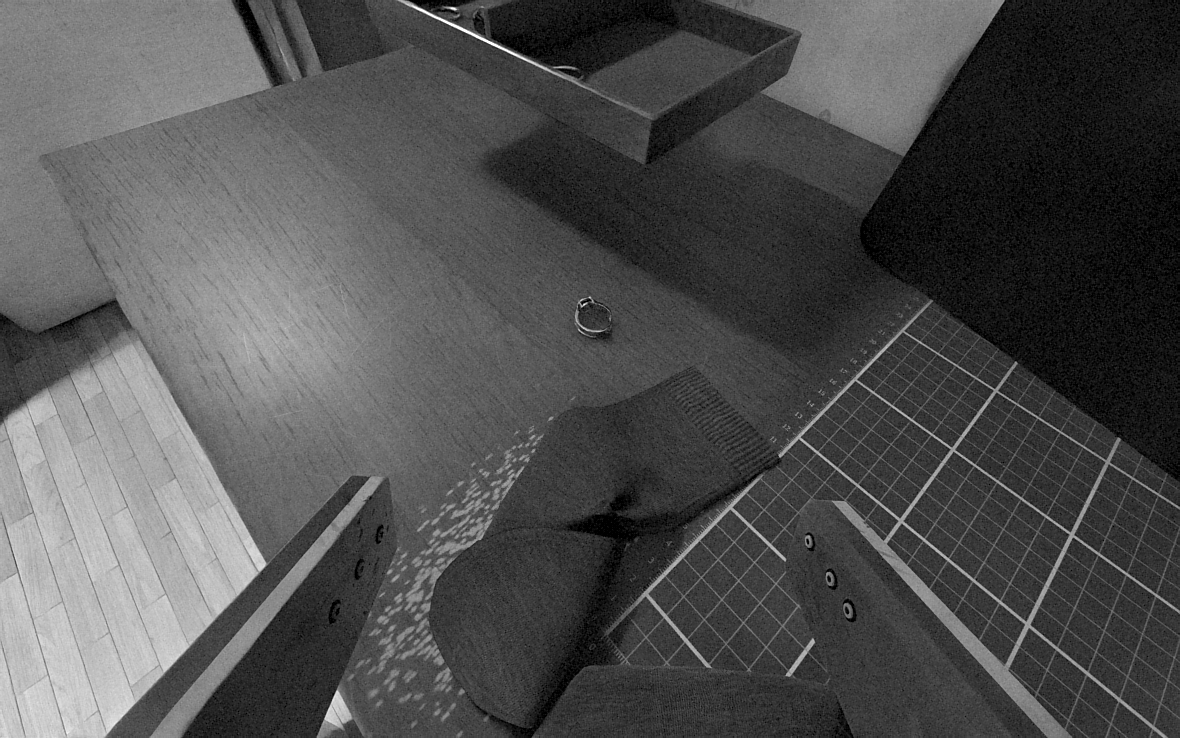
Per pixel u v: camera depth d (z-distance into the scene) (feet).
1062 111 0.628
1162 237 0.597
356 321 0.795
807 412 0.719
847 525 0.292
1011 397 0.753
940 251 0.828
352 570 0.272
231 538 3.371
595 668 0.496
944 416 0.726
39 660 2.907
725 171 1.109
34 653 2.926
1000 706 0.181
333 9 4.798
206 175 1.009
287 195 0.982
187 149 1.061
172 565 3.251
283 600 0.210
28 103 3.431
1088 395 0.729
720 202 1.037
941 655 0.203
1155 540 0.627
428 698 0.501
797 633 0.544
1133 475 0.682
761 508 0.628
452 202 0.993
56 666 2.893
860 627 0.250
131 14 3.516
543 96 0.762
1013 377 0.777
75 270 4.207
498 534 0.548
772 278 0.903
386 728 0.484
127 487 3.548
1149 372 0.659
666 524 0.588
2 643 2.948
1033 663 0.537
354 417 0.690
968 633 0.215
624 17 0.986
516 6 0.783
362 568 0.282
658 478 0.643
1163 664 0.543
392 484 0.634
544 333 0.798
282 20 4.214
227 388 0.708
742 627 0.545
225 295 0.815
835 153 1.178
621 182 1.063
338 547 0.254
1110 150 0.605
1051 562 0.604
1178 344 0.624
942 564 0.597
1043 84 0.633
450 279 0.862
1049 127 0.645
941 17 1.008
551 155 1.114
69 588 3.141
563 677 0.517
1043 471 0.679
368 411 0.696
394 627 0.537
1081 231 0.660
